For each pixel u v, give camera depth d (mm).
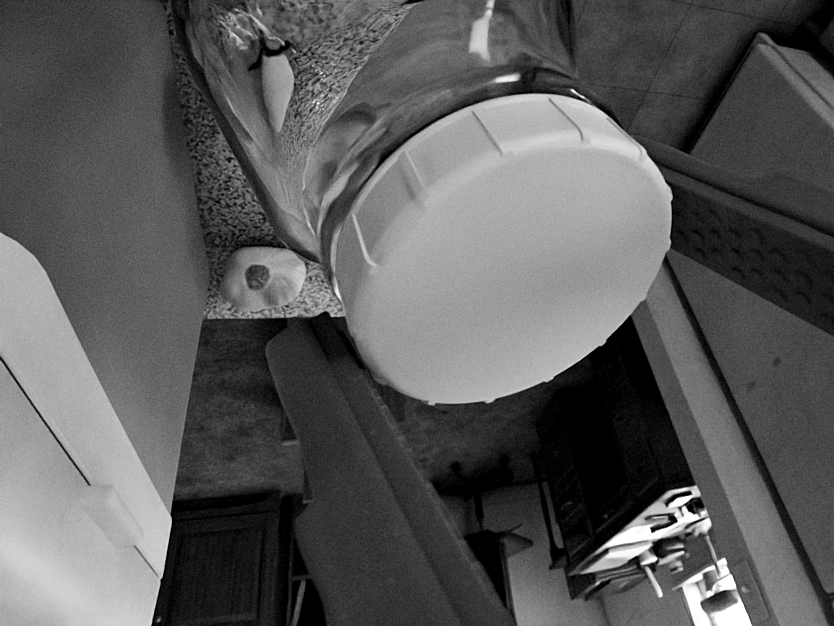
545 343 96
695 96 1798
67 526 219
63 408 214
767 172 1502
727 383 1571
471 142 75
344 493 61
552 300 91
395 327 78
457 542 55
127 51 291
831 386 1254
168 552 2705
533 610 3357
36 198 204
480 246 78
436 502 61
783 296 91
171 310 380
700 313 1706
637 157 84
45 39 252
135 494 298
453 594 51
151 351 335
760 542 1293
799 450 1317
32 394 192
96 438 246
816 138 1360
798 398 1336
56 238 211
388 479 63
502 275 83
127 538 264
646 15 1552
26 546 188
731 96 1661
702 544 2707
